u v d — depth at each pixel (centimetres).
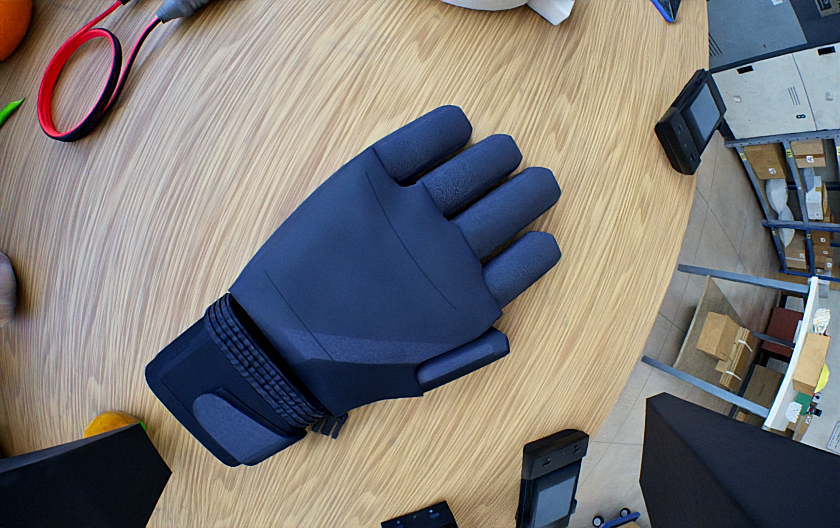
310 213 14.2
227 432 13.4
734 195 158.8
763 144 124.7
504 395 21.1
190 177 14.6
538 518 19.6
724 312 130.2
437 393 19.7
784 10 47.7
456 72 17.8
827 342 51.3
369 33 16.2
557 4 17.1
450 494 21.2
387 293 15.0
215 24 13.6
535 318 21.0
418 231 15.3
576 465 20.4
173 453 15.3
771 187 149.7
